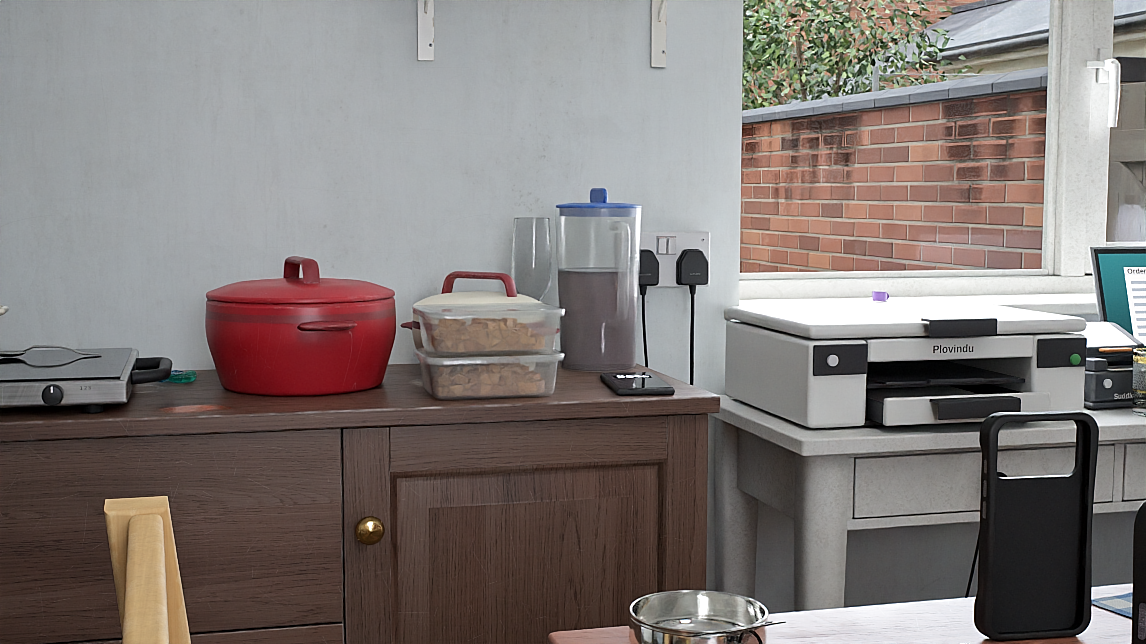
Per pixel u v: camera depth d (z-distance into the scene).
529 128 2.103
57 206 1.939
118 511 0.675
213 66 1.976
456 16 2.059
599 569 1.738
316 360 1.713
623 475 1.741
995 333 1.860
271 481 1.621
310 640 1.650
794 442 1.800
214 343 1.748
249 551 1.622
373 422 1.634
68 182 1.940
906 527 2.332
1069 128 2.514
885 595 2.334
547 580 1.722
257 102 1.996
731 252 2.206
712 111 2.176
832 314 1.973
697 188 2.181
